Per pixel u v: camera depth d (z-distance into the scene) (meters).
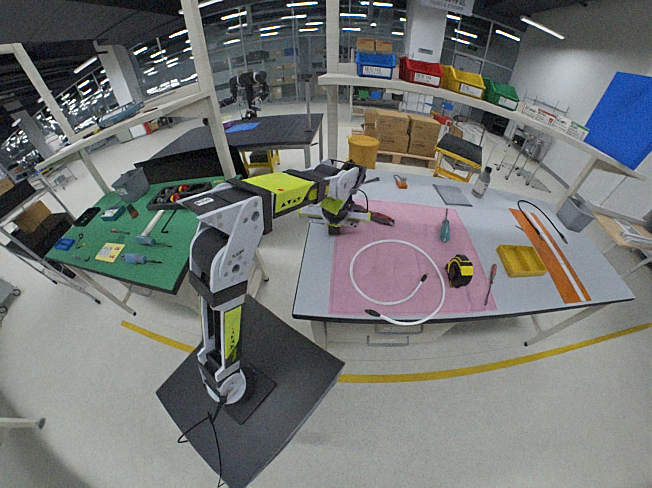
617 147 0.323
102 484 0.402
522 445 0.583
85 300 1.187
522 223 0.677
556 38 1.937
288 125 1.543
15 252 0.679
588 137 0.429
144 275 0.496
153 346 1.035
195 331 1.148
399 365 1.034
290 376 0.440
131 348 0.995
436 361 1.025
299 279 0.524
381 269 0.540
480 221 0.675
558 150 2.826
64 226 0.864
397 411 0.858
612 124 0.320
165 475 0.536
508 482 0.476
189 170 0.952
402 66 0.442
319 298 0.489
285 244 1.649
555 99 2.542
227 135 1.497
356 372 1.023
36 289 1.178
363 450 0.729
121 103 4.472
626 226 0.786
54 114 0.450
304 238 1.689
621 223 0.810
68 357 0.824
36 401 0.542
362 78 0.395
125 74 3.807
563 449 0.489
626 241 0.657
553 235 0.632
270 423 0.360
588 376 0.709
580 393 0.659
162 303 1.262
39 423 0.457
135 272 0.502
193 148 1.379
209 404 0.373
